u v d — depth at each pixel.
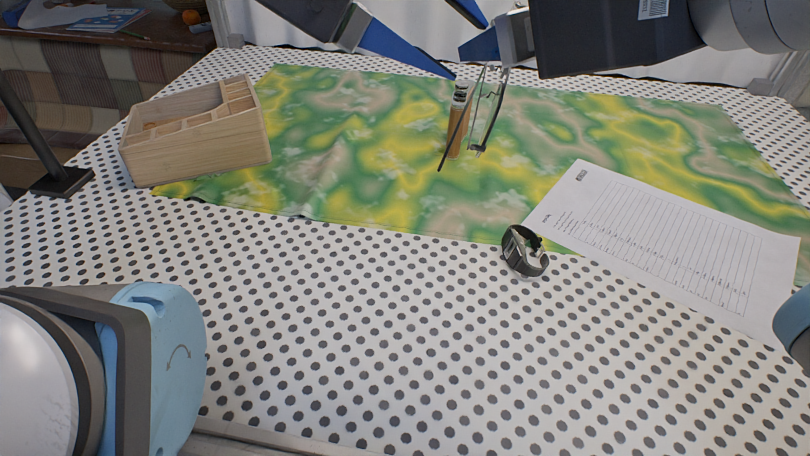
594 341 0.443
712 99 0.858
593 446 0.367
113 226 0.560
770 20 0.141
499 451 0.363
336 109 0.803
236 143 0.626
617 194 0.623
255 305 0.470
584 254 0.533
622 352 0.434
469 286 0.495
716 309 0.475
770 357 0.432
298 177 0.644
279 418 0.380
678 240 0.554
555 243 0.547
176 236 0.548
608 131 0.757
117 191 0.614
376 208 0.593
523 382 0.409
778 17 0.139
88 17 1.609
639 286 0.498
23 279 0.492
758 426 0.381
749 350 0.438
